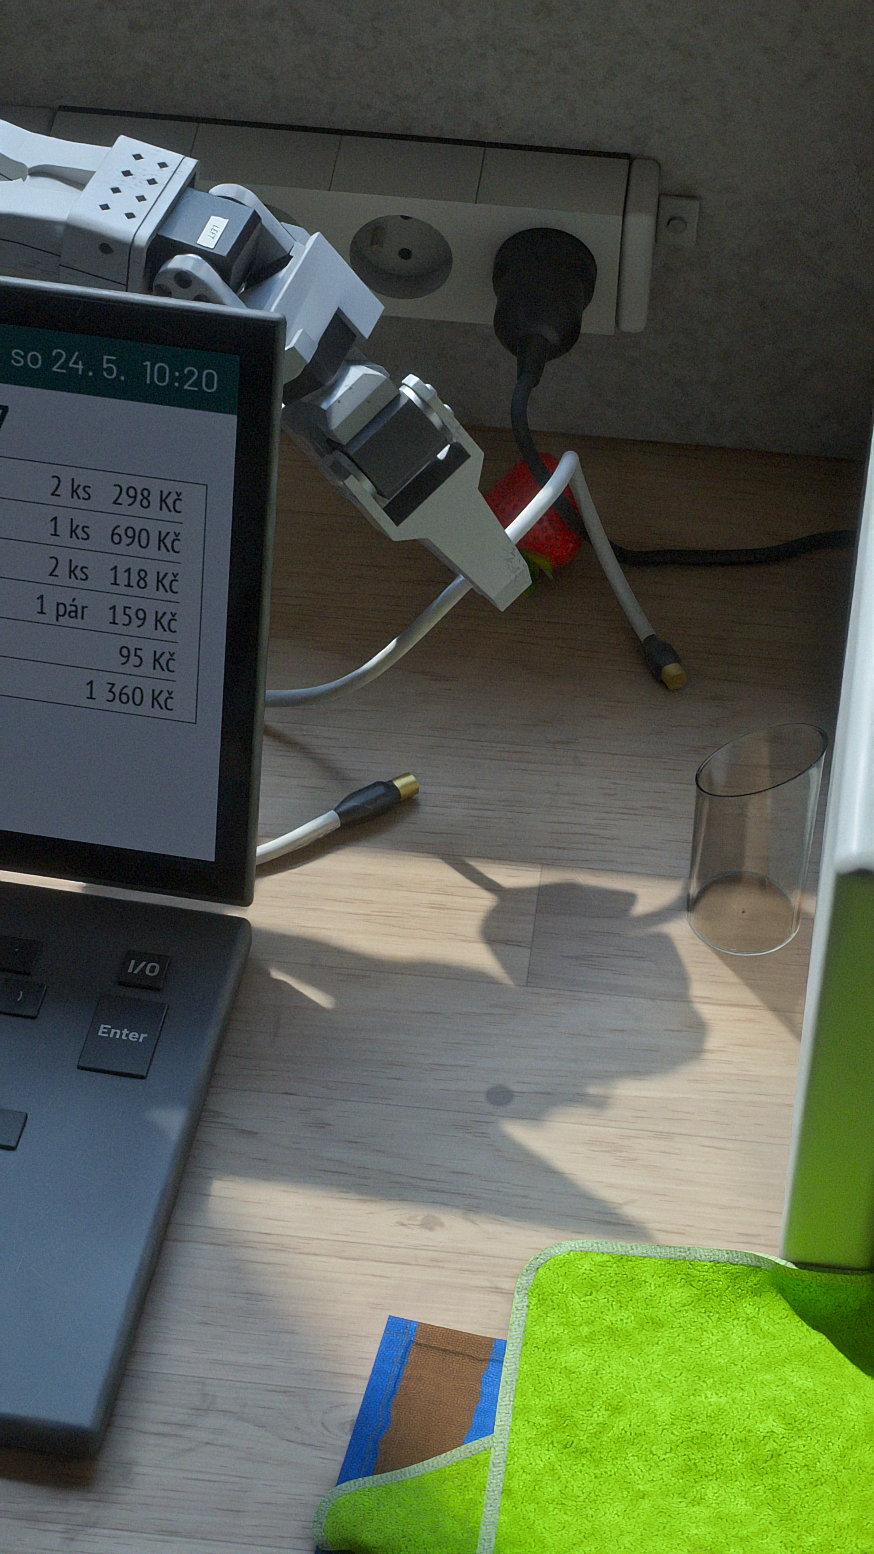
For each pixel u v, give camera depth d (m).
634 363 1.519
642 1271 1.237
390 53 1.429
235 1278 1.237
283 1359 1.214
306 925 1.348
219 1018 1.295
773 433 1.536
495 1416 1.198
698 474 1.529
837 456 1.540
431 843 1.378
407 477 1.284
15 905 1.329
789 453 1.540
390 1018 1.318
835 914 1.108
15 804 1.316
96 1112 1.263
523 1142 1.280
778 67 1.414
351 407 1.275
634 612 1.451
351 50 1.430
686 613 1.469
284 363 1.265
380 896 1.359
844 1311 1.222
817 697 1.438
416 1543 1.151
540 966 1.337
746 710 1.432
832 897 1.106
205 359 1.225
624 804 1.395
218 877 1.317
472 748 1.414
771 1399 1.191
